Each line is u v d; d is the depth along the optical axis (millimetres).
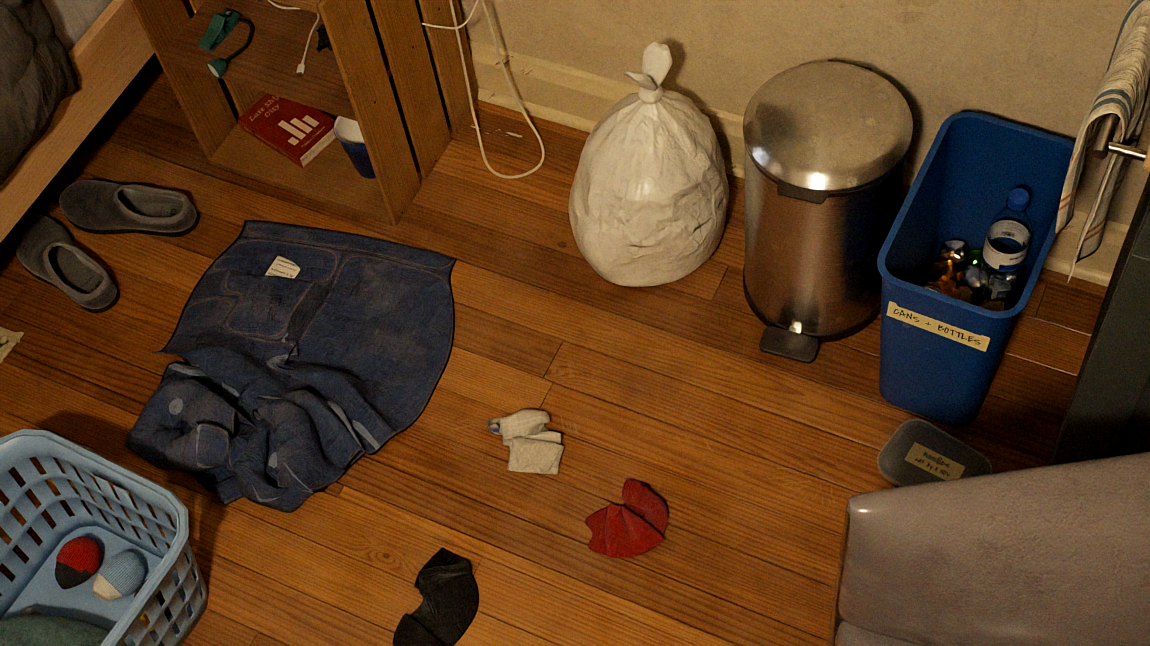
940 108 2319
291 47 2513
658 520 2264
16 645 2146
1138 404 1863
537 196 2663
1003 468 2274
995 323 2018
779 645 2154
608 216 2393
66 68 2425
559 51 2634
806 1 2258
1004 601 1508
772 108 2147
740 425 2362
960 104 2292
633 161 2328
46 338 2597
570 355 2467
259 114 2776
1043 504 1465
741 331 2459
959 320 2048
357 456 2391
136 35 2597
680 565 2239
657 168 2330
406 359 2489
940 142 2163
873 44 2269
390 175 2571
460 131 2767
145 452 2404
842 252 2219
